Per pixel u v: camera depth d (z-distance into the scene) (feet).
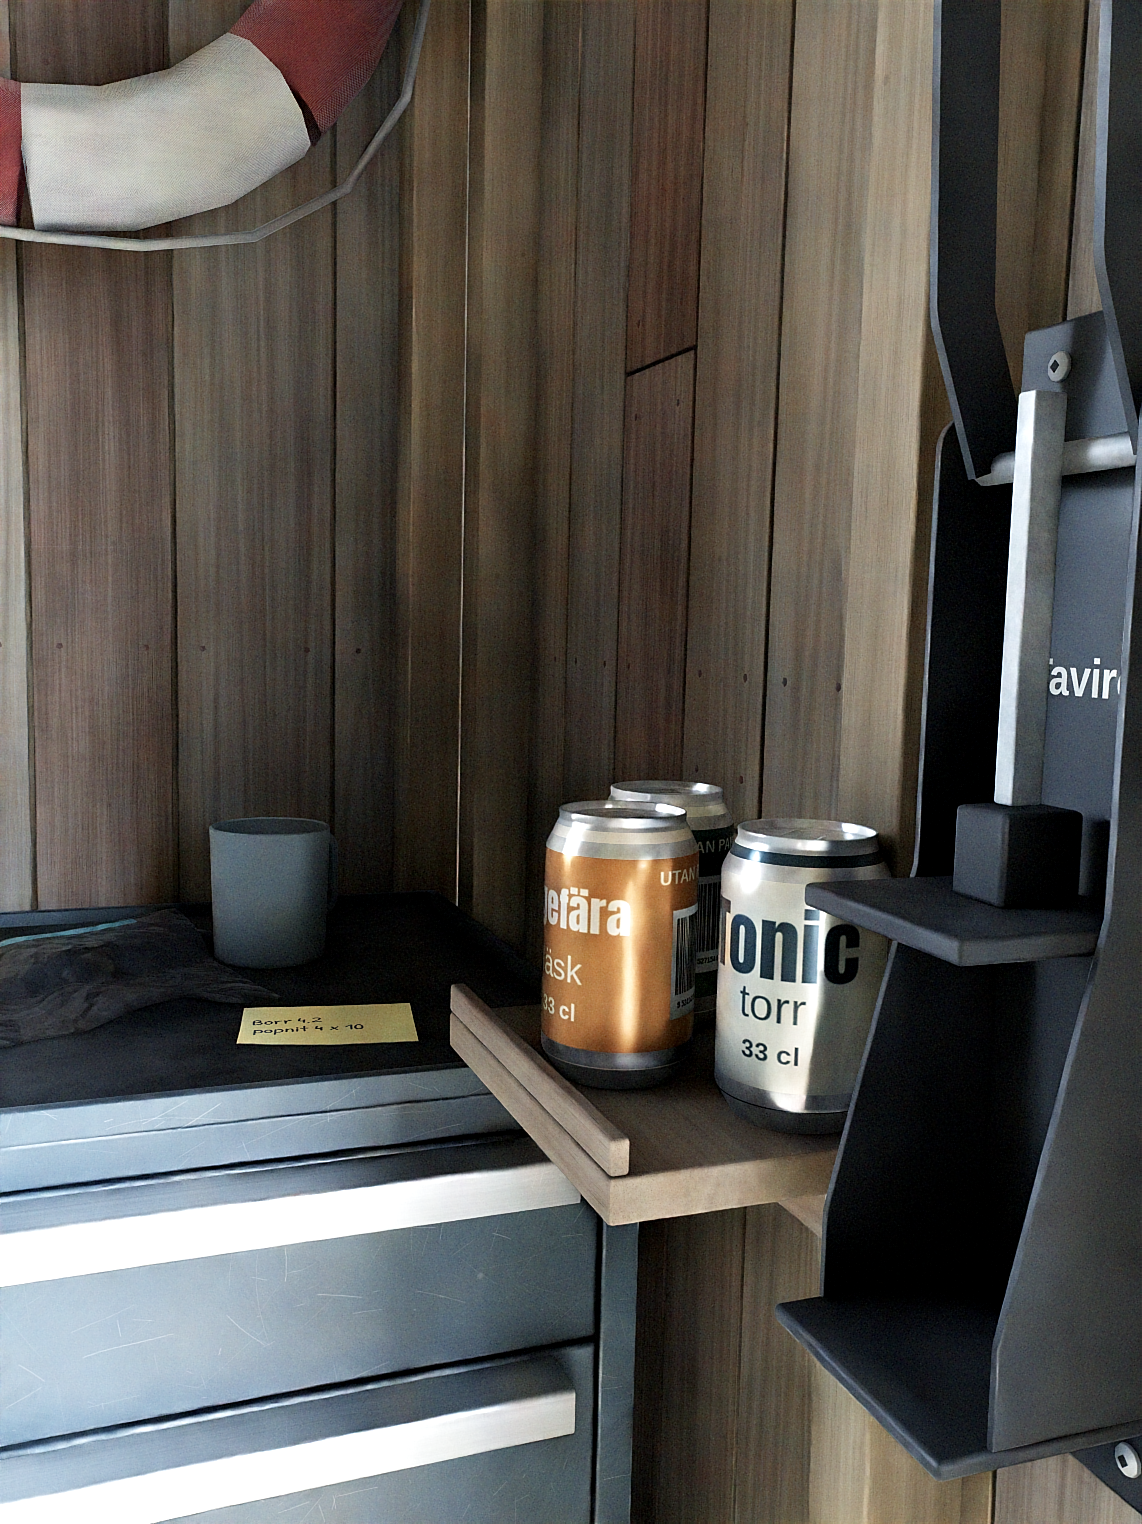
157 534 3.506
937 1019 1.516
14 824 3.463
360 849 3.794
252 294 3.525
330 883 3.225
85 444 3.422
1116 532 1.354
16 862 3.475
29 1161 2.013
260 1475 2.078
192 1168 2.102
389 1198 2.104
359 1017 2.599
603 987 1.779
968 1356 1.390
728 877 1.692
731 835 2.089
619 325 2.980
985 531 1.467
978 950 1.184
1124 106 1.152
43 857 3.494
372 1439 2.138
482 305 3.439
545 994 1.851
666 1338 2.822
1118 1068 1.234
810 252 2.218
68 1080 2.229
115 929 3.001
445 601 3.638
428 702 3.652
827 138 2.165
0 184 2.911
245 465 3.564
